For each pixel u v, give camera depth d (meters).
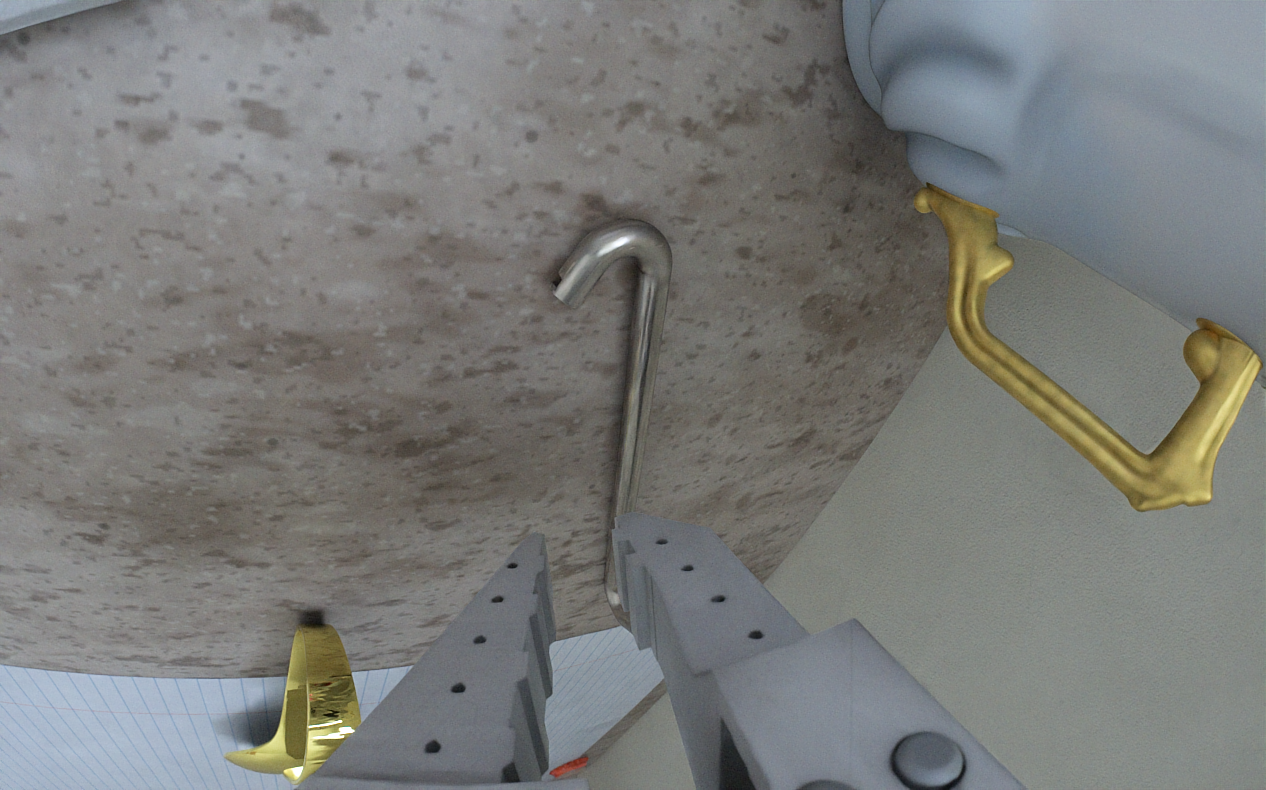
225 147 0.063
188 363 0.073
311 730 0.087
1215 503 0.101
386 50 0.067
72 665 0.088
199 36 0.055
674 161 0.096
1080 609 0.128
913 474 0.191
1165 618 0.104
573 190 0.090
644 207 0.098
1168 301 0.058
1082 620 0.126
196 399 0.077
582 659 0.199
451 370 0.098
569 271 0.092
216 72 0.058
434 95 0.073
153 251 0.064
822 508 0.222
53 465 0.067
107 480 0.074
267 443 0.087
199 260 0.068
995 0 0.059
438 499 0.113
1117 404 0.132
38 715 0.089
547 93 0.080
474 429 0.107
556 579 0.153
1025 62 0.060
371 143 0.072
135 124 0.055
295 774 0.093
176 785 0.139
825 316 0.143
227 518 0.090
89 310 0.062
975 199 0.082
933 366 0.190
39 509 0.069
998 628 0.150
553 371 0.109
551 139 0.084
